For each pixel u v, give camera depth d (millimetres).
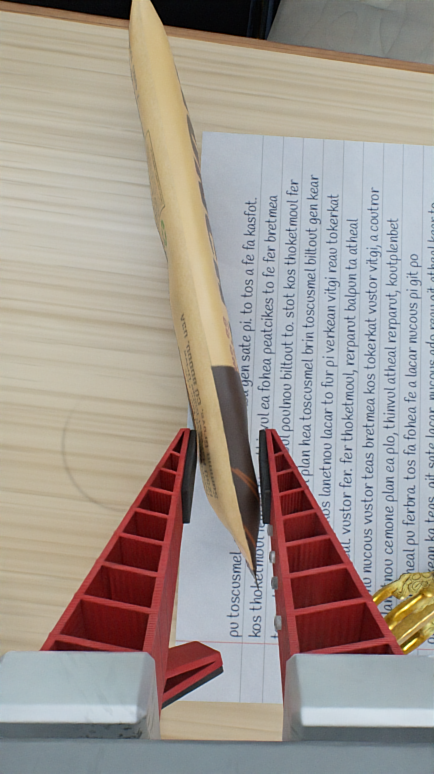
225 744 73
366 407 217
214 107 228
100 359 216
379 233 225
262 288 220
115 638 108
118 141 225
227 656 206
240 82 229
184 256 161
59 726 82
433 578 204
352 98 231
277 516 130
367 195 226
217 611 208
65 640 97
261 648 207
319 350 219
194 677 127
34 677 87
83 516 210
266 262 222
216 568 209
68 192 222
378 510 214
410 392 219
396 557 212
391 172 227
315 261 222
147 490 141
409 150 229
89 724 82
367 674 87
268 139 227
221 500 155
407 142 230
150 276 220
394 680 86
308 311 220
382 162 228
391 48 449
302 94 230
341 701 83
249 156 226
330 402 217
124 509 211
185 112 172
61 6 542
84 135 224
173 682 125
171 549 123
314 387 217
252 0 563
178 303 164
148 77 165
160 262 221
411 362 220
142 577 113
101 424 213
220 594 208
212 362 158
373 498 214
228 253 221
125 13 546
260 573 210
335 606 104
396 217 226
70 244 220
